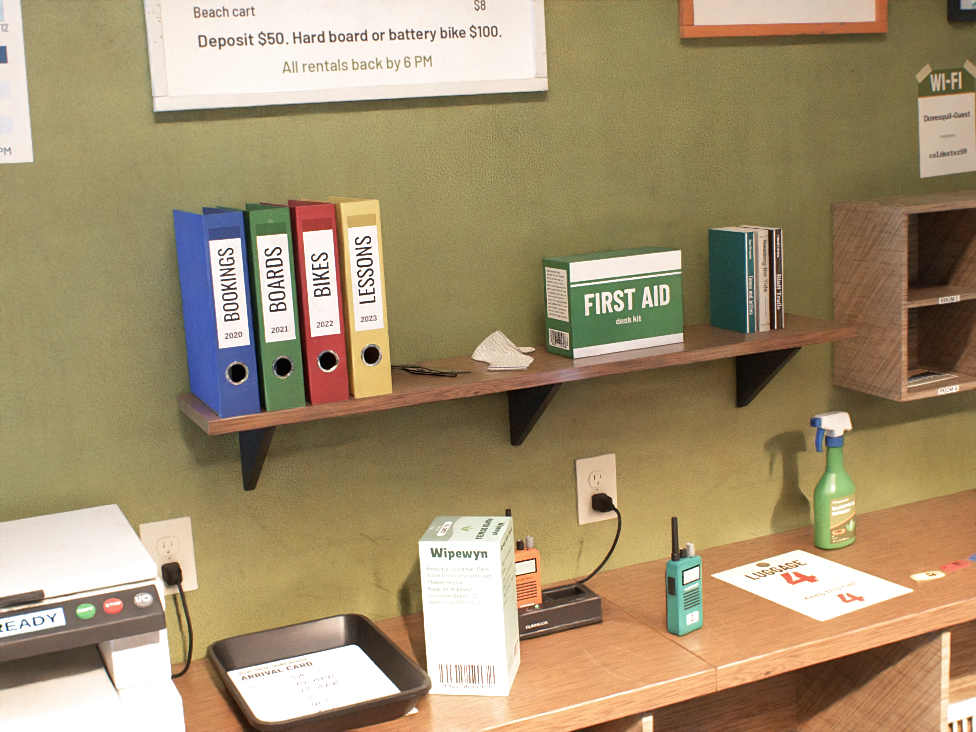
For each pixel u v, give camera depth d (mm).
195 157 2016
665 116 2349
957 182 2656
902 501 2721
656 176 2360
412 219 2179
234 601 2149
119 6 1936
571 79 2261
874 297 2446
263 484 2140
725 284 2343
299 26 2044
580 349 2166
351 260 1920
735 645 2066
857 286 2486
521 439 2290
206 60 1993
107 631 1643
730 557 2465
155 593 1696
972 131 2651
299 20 2043
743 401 2483
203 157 2021
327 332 1921
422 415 2239
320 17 2056
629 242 2357
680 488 2483
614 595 2309
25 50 1891
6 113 1892
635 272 2192
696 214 2407
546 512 2369
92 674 1783
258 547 2153
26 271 1938
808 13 2434
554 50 2240
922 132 2597
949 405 2736
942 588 2246
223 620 2146
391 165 2150
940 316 2593
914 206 2359
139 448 2047
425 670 2041
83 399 2000
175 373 2053
